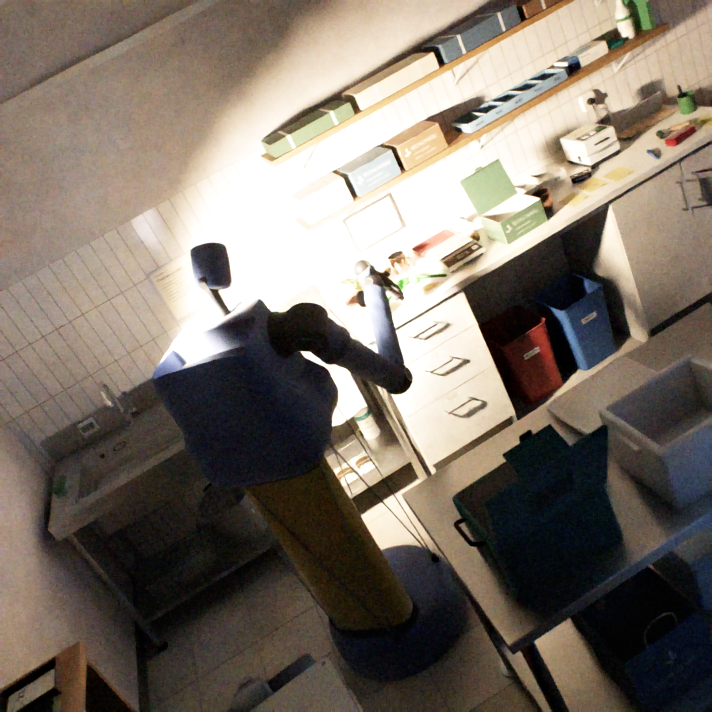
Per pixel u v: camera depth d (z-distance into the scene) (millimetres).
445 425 3594
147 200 3419
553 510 1655
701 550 2202
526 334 3697
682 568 2244
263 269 3696
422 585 2921
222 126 3413
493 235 3518
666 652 2014
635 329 3910
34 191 3261
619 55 3625
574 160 3847
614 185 3467
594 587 1730
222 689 3183
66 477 3400
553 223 3414
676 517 1793
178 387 2263
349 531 2504
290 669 1959
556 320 3836
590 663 2296
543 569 1745
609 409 1936
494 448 2303
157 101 3294
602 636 2221
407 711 2705
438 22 3560
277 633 3315
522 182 3929
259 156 3509
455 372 3511
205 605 3690
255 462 2341
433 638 2792
